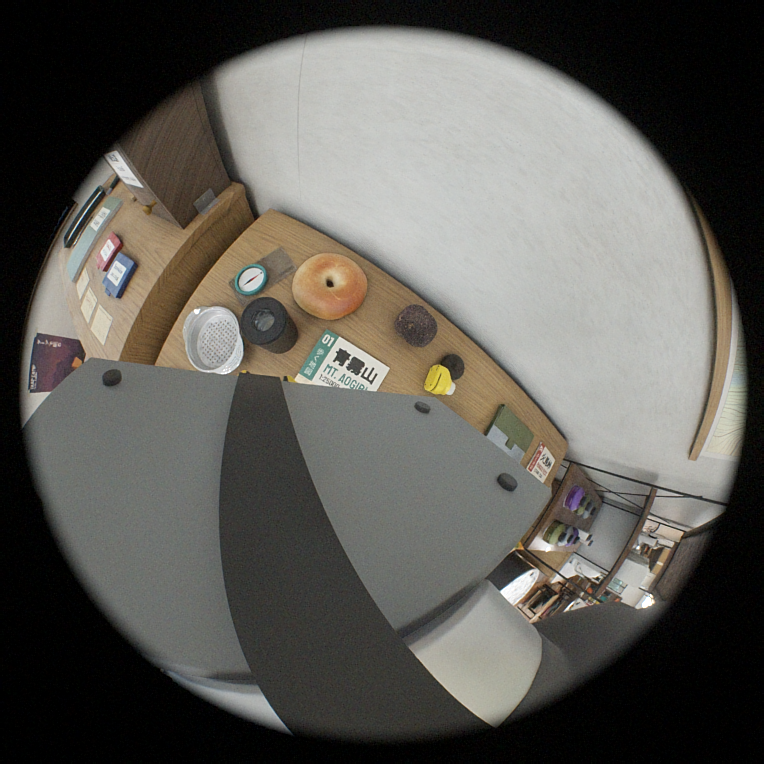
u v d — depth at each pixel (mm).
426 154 114
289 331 233
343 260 266
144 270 174
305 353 295
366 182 175
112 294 141
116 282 141
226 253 252
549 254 142
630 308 108
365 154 135
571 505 457
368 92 56
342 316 288
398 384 330
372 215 227
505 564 785
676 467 128
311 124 100
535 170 77
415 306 282
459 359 340
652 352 110
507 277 206
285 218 273
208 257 281
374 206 210
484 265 213
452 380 354
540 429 423
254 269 262
